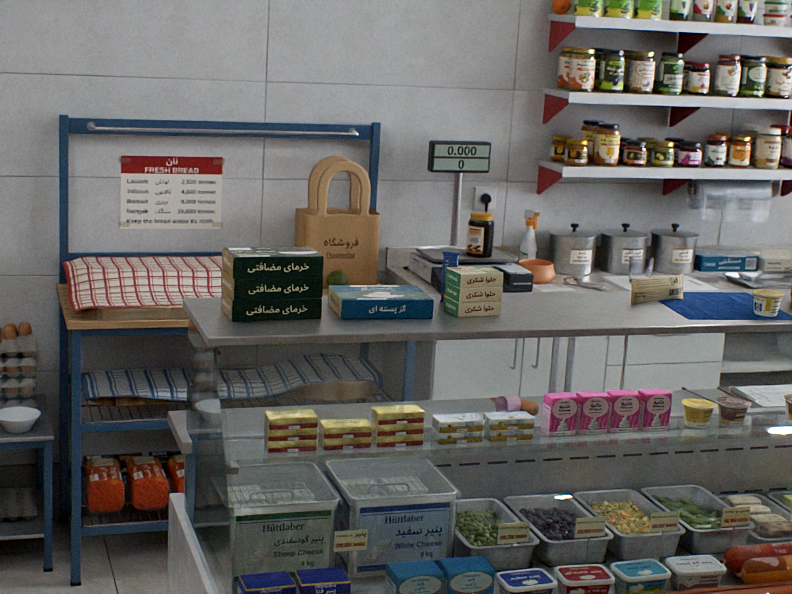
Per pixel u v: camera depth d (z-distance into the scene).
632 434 3.272
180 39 4.436
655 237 4.987
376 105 4.689
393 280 4.788
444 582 2.703
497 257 4.647
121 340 4.619
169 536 3.162
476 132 4.823
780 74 4.879
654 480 3.289
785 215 5.292
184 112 4.497
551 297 3.116
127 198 4.508
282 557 2.768
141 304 4.059
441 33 4.698
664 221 5.138
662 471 3.290
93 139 4.430
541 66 4.837
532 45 4.808
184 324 4.074
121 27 4.371
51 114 4.371
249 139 4.585
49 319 4.528
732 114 5.117
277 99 4.580
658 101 4.739
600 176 4.742
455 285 2.875
